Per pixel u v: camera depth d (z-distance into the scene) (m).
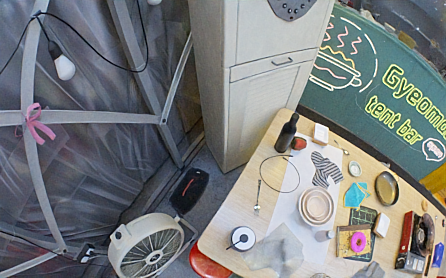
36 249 1.170
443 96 0.614
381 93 1.103
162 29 1.495
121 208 1.528
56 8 0.858
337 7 0.853
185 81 2.171
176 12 2.603
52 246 0.585
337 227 0.730
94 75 1.739
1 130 0.860
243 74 0.759
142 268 0.955
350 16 0.836
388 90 1.035
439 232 0.566
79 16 1.144
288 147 0.960
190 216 1.508
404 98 0.956
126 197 1.583
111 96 1.585
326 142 0.916
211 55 0.739
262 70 0.791
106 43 1.644
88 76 1.670
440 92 0.625
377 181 0.801
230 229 0.765
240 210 0.806
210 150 1.737
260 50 0.683
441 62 1.441
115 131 1.804
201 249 0.722
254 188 0.855
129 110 1.608
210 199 1.581
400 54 0.758
